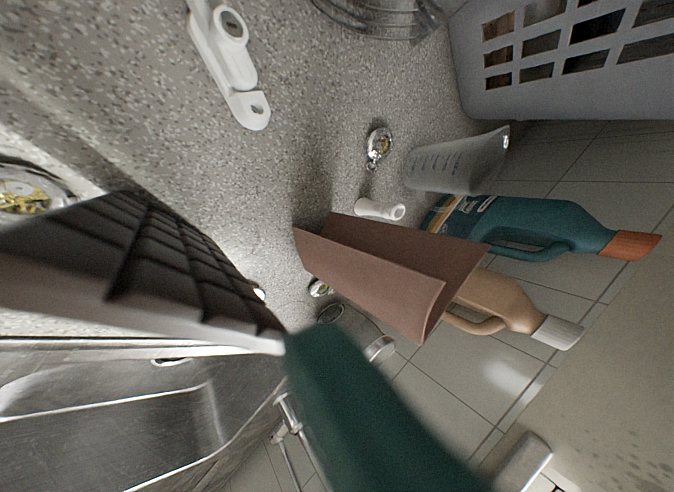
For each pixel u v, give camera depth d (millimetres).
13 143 116
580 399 275
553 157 456
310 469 405
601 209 362
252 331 68
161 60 133
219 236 207
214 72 146
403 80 245
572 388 284
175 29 130
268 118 170
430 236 172
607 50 317
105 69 122
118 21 117
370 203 282
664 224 311
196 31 132
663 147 359
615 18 243
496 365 334
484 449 296
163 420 413
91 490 291
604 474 239
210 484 446
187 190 174
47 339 165
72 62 115
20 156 120
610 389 267
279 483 424
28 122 116
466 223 375
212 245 171
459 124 352
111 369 365
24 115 114
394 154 296
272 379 432
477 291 315
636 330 279
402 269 137
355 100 222
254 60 159
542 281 356
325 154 232
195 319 53
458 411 331
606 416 258
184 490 402
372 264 160
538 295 350
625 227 333
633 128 399
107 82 125
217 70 145
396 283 148
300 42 170
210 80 150
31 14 102
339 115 220
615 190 365
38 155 123
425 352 399
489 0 206
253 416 415
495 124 424
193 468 377
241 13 143
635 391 256
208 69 147
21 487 266
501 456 288
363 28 193
